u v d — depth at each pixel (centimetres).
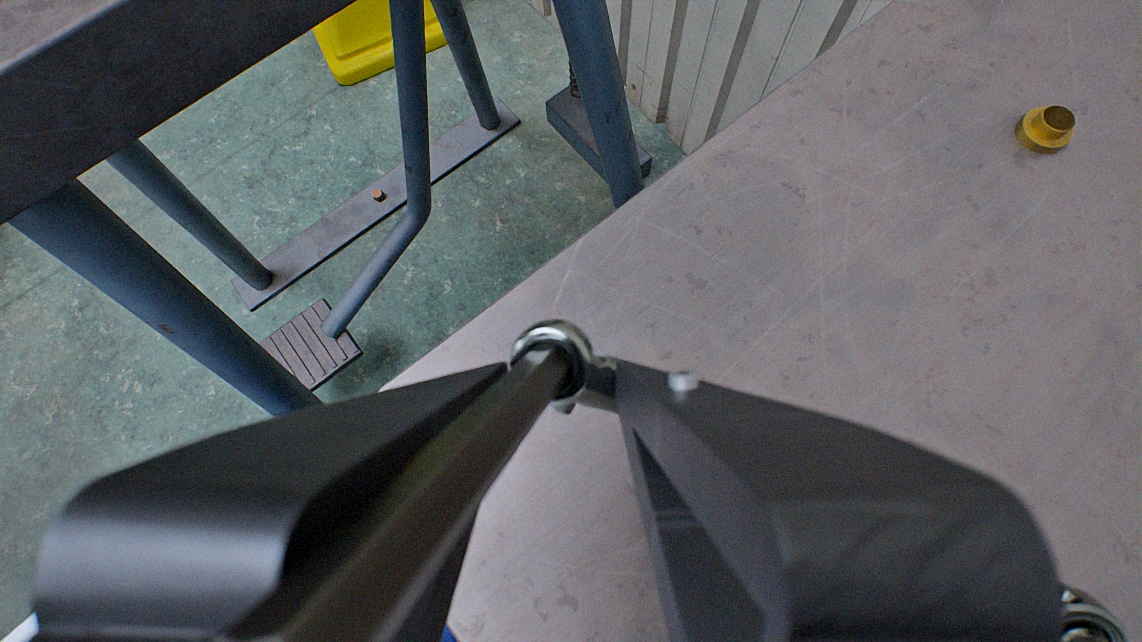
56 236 33.3
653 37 102.3
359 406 7.7
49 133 25.9
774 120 21.5
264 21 28.3
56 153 26.7
